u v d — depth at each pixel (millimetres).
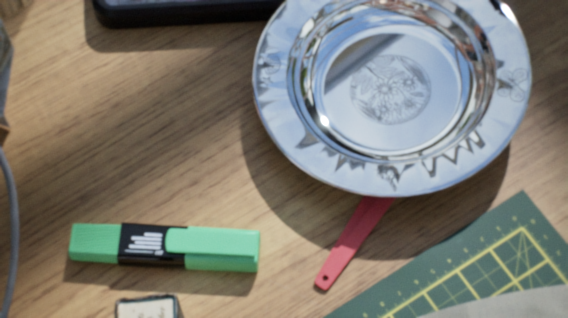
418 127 802
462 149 767
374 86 819
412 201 787
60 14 855
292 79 812
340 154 772
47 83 831
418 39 833
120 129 814
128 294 764
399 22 839
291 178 796
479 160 761
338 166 767
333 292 761
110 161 804
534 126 808
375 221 776
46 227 785
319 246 775
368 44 834
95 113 820
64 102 824
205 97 823
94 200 792
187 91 826
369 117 808
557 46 834
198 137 811
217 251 753
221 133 811
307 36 826
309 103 814
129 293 764
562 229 776
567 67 827
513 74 788
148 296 669
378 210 779
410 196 788
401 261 769
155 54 839
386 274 766
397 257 770
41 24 852
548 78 823
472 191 789
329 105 815
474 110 800
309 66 826
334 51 833
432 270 763
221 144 808
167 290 764
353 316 751
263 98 794
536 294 753
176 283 766
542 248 768
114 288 766
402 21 839
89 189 796
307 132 781
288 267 769
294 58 817
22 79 833
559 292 754
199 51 839
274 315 756
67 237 782
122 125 816
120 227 767
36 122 818
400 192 755
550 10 847
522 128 808
